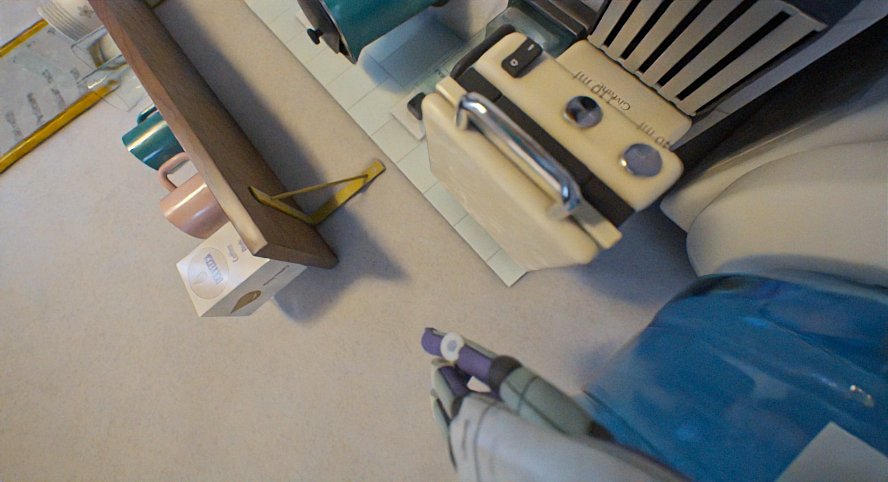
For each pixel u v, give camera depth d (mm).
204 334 492
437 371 189
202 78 623
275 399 452
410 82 556
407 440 416
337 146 552
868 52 302
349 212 515
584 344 419
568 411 128
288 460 429
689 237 337
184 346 491
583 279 441
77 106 641
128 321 515
